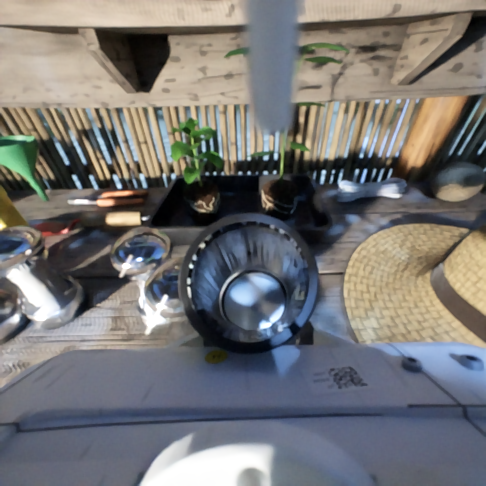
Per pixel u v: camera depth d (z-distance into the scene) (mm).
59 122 623
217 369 91
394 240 393
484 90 456
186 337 137
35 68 432
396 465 53
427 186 566
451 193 478
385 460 57
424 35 360
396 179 525
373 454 58
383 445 60
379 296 314
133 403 76
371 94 456
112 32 359
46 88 451
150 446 63
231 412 72
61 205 535
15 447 67
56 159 679
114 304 318
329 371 86
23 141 512
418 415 69
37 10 292
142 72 433
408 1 287
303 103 352
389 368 86
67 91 453
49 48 415
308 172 717
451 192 478
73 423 73
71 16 295
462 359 86
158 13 291
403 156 589
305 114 613
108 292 334
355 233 427
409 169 584
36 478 55
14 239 232
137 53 417
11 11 294
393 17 297
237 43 408
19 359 264
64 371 95
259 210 491
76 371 94
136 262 210
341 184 509
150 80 441
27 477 56
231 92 453
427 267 345
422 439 62
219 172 712
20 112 606
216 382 83
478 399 71
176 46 410
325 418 69
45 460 62
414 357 87
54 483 54
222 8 288
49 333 287
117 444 65
